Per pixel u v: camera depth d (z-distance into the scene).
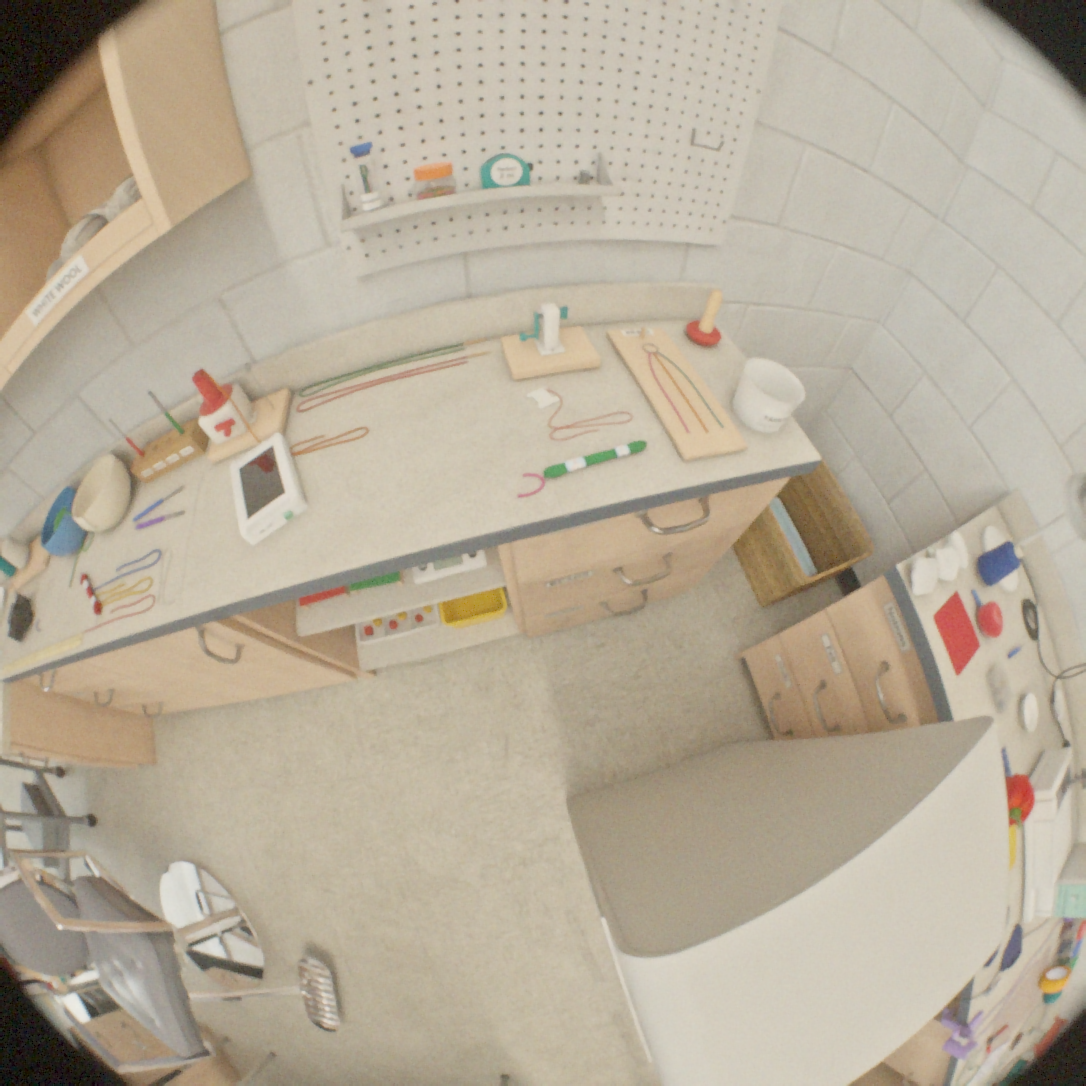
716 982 0.165
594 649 1.156
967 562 0.457
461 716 1.053
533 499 0.473
